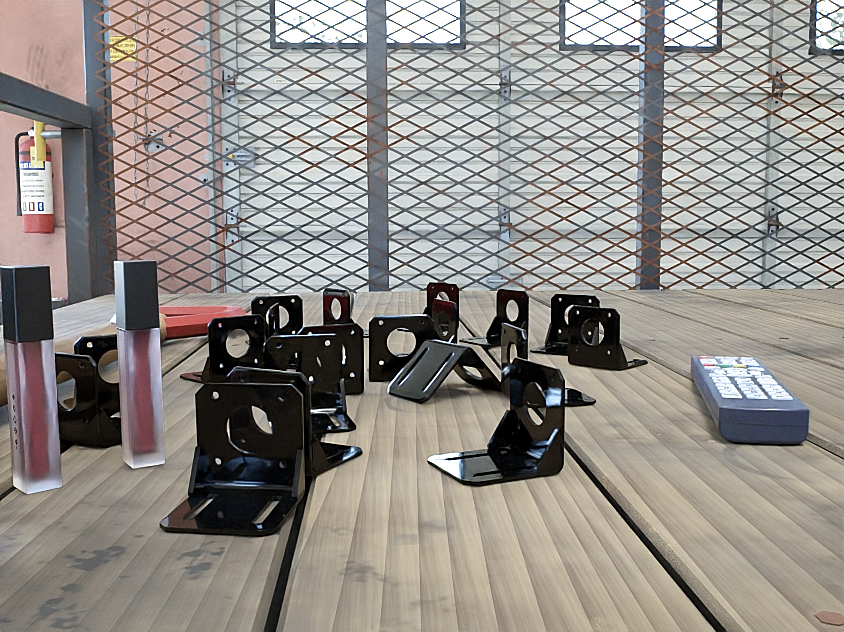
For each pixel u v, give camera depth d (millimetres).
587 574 306
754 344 856
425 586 297
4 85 1091
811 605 279
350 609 279
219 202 3869
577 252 3955
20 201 3734
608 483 416
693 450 469
